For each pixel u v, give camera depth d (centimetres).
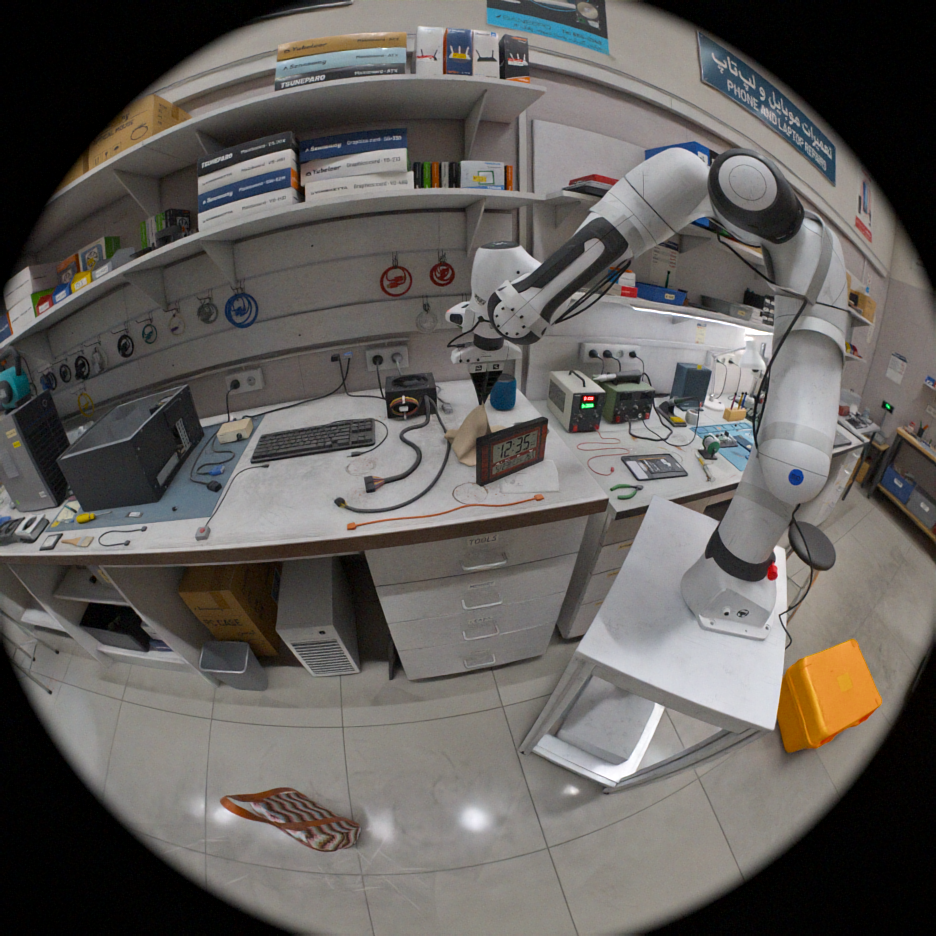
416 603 87.2
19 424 45.4
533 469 83.4
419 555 77.5
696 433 120.4
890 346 160.3
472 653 109.2
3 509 57.6
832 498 150.3
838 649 76.6
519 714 108.7
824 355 24.9
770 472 31.2
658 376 146.9
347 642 113.9
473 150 84.7
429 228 97.4
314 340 109.8
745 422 132.1
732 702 35.4
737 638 44.8
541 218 101.2
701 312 108.1
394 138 62.9
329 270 98.0
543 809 76.1
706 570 49.8
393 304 109.7
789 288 25.8
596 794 78.2
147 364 93.5
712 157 66.3
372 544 67.1
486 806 78.5
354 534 65.9
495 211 99.1
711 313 109.0
